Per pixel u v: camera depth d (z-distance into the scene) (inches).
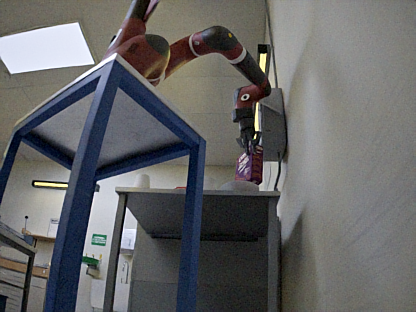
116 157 33.37
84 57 116.80
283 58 65.88
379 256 19.16
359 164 24.32
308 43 41.95
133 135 29.60
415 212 15.02
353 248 24.38
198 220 25.56
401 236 16.38
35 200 182.28
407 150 16.33
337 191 29.98
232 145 169.48
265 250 63.75
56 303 13.05
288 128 60.81
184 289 22.36
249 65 53.46
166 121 25.78
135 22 35.88
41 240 168.47
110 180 187.48
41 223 174.14
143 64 32.45
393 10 16.61
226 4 96.76
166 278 61.69
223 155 178.40
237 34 107.51
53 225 172.80
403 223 16.32
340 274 26.87
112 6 97.67
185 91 135.01
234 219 56.20
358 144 24.62
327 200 33.35
